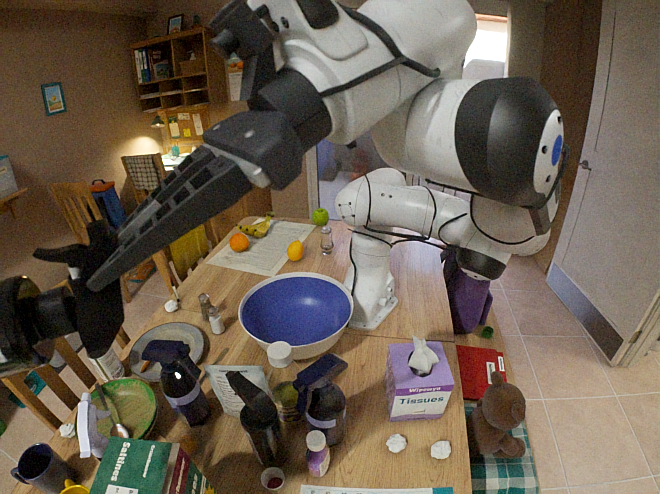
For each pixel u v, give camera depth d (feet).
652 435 3.279
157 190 0.712
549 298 6.614
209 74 7.439
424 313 2.970
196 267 3.784
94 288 0.550
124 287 6.748
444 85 0.784
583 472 3.150
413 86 0.772
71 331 0.551
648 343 4.225
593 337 5.227
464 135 0.694
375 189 2.414
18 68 4.413
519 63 6.363
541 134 0.599
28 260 5.301
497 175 0.668
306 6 0.536
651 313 3.976
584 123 6.368
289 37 0.633
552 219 1.095
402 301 3.144
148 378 2.222
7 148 4.566
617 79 4.230
